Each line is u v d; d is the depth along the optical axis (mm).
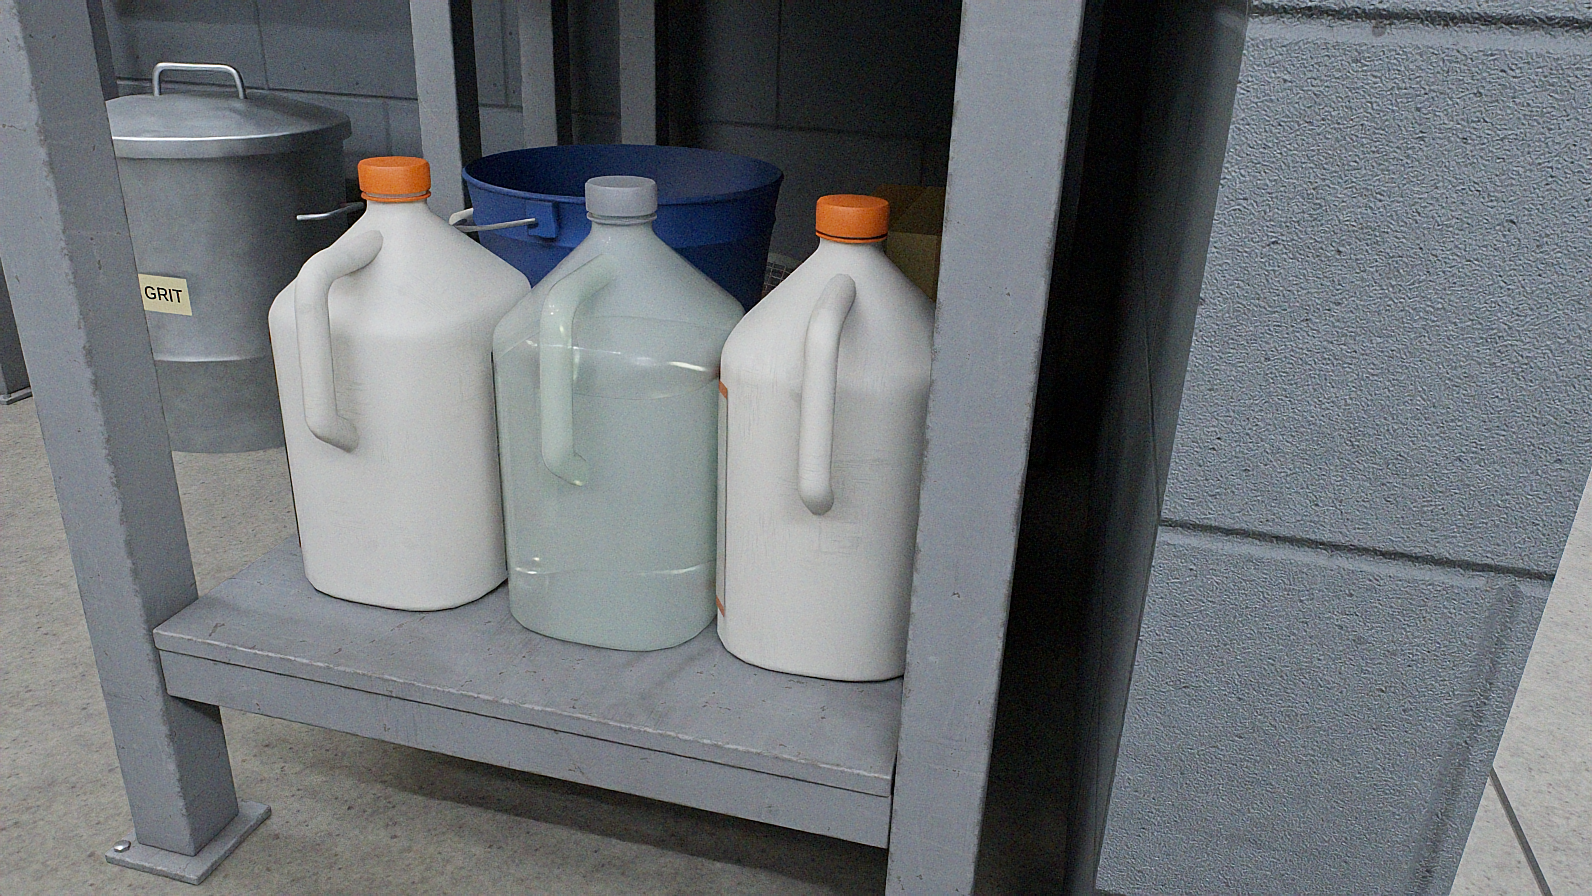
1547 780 982
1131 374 863
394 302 718
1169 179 729
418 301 722
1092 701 793
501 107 1671
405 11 1655
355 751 961
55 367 694
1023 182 509
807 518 688
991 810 922
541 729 707
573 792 924
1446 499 453
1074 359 1590
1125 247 1373
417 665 733
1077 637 1165
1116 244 1519
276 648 745
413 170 741
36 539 1274
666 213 889
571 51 1614
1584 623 1226
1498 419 437
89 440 709
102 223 682
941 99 1509
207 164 1352
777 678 734
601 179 721
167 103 1406
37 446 1502
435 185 1343
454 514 767
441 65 1286
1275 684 500
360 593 788
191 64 1447
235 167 1369
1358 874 524
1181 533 486
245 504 1370
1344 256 430
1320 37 406
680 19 1558
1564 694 1102
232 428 1492
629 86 1497
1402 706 489
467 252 773
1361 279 431
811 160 1583
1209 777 526
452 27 1270
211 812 844
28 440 1518
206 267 1399
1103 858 557
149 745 799
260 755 952
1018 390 544
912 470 676
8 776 917
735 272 957
